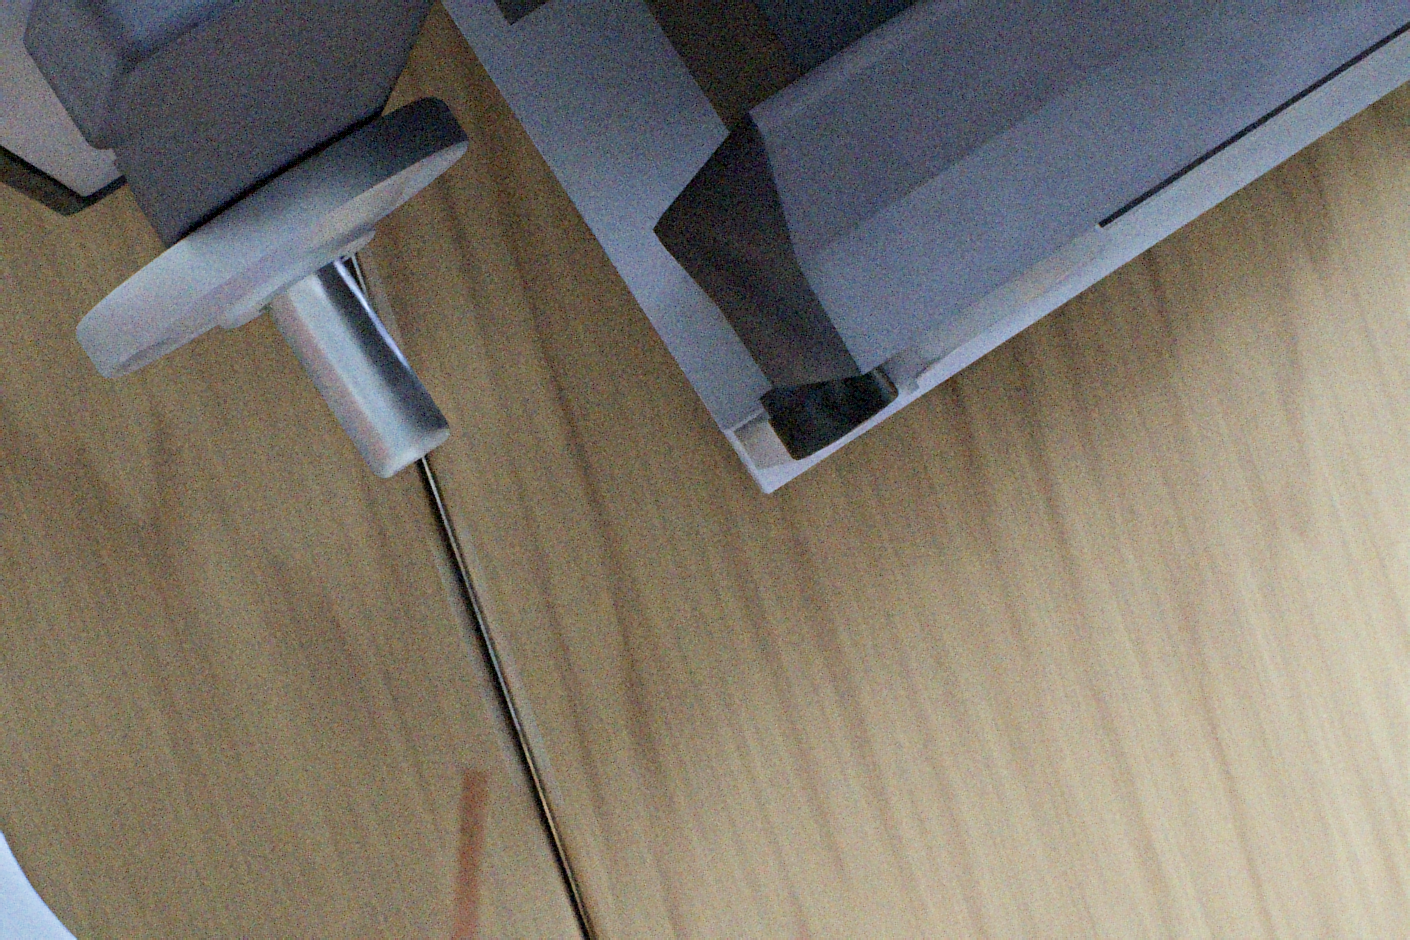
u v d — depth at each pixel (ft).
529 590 1.282
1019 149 0.759
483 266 1.280
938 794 1.287
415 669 1.282
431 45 1.278
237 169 0.826
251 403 1.279
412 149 0.898
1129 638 1.287
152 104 0.644
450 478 1.281
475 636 1.285
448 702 1.283
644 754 1.284
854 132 0.704
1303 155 1.284
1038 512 1.285
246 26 0.624
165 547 1.280
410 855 1.284
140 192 0.865
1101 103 0.759
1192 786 1.288
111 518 1.279
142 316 0.892
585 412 1.281
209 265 0.880
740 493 1.283
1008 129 0.756
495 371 1.280
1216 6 0.757
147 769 1.281
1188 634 1.287
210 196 0.845
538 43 1.260
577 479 1.282
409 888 1.284
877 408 1.082
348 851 1.283
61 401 1.278
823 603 1.284
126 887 1.282
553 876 1.286
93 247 1.277
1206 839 1.289
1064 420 1.285
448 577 1.283
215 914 1.283
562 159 1.261
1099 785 1.288
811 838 1.286
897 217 0.757
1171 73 0.761
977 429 1.284
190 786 1.282
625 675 1.284
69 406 1.278
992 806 1.287
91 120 0.646
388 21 0.739
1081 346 1.284
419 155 0.899
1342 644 1.288
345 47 0.736
